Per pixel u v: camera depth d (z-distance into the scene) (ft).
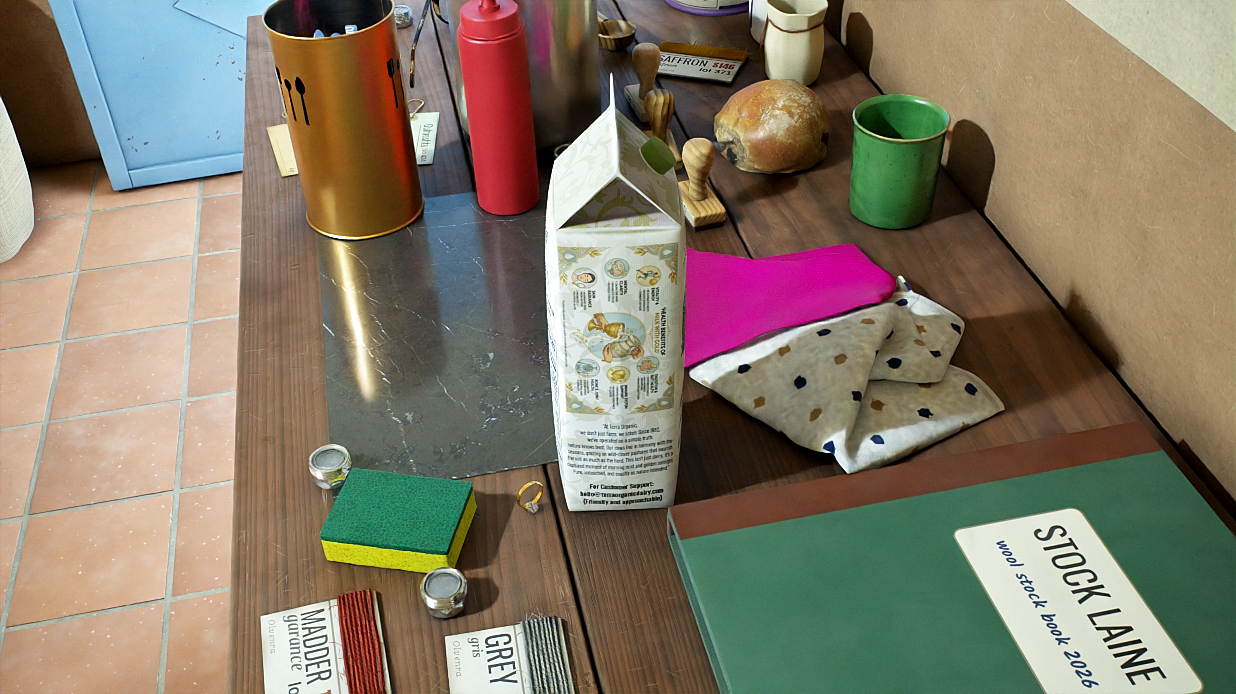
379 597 2.369
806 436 2.613
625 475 2.438
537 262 3.212
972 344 2.905
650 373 2.274
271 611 2.351
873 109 3.276
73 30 7.774
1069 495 2.396
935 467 2.465
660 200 2.072
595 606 2.337
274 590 2.391
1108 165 2.752
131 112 8.228
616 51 4.148
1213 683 2.059
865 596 2.219
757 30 4.114
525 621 2.296
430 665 2.244
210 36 8.061
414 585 2.390
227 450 6.519
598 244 2.088
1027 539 2.312
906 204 3.222
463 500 2.454
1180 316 2.581
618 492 2.471
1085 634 2.142
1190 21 2.401
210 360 7.107
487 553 2.447
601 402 2.311
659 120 3.469
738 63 4.023
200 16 7.957
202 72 8.191
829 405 2.618
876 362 2.722
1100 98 2.741
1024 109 3.073
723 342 2.859
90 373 7.050
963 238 3.243
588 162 2.121
